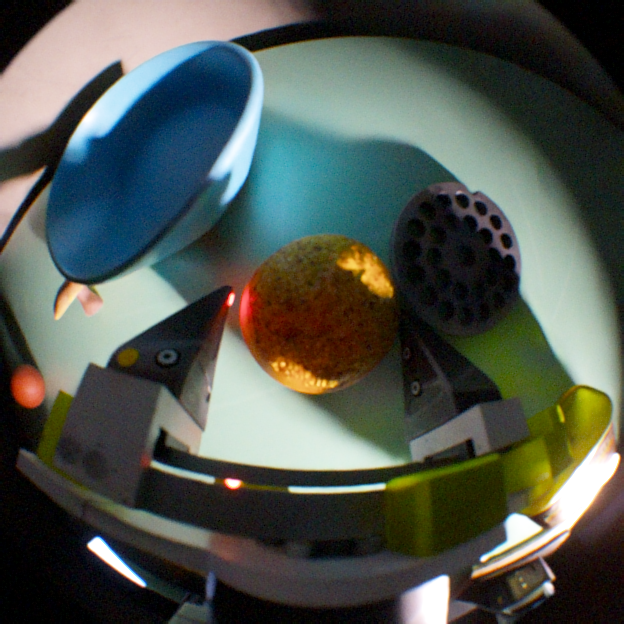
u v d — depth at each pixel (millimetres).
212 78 91
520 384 105
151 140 122
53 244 78
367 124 115
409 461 117
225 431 134
